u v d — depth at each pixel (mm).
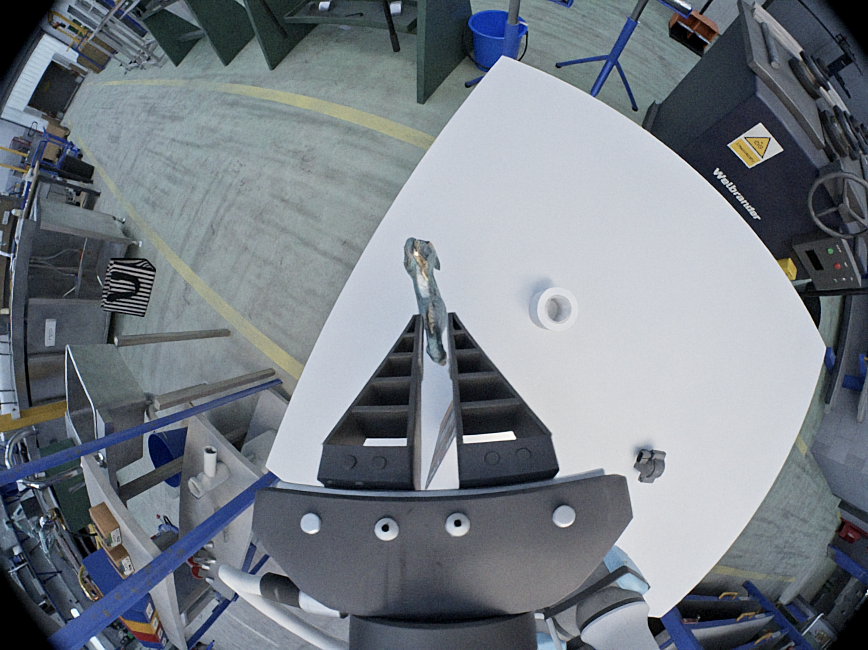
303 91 1164
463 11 769
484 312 402
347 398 425
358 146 1147
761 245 343
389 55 1116
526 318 397
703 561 370
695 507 374
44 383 691
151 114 1316
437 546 55
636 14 457
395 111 1126
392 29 780
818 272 377
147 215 1305
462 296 404
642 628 143
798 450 930
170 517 1406
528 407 93
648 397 383
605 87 1023
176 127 1270
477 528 58
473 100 390
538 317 347
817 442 856
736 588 979
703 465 372
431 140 1117
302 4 850
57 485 251
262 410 1104
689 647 396
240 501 542
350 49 1133
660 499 383
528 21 1034
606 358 388
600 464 393
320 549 54
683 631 495
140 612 234
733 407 363
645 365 382
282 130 1181
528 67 378
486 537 56
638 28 953
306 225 1180
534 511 60
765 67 189
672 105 738
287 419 437
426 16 662
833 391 765
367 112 1137
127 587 153
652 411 382
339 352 423
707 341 368
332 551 54
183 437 953
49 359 720
